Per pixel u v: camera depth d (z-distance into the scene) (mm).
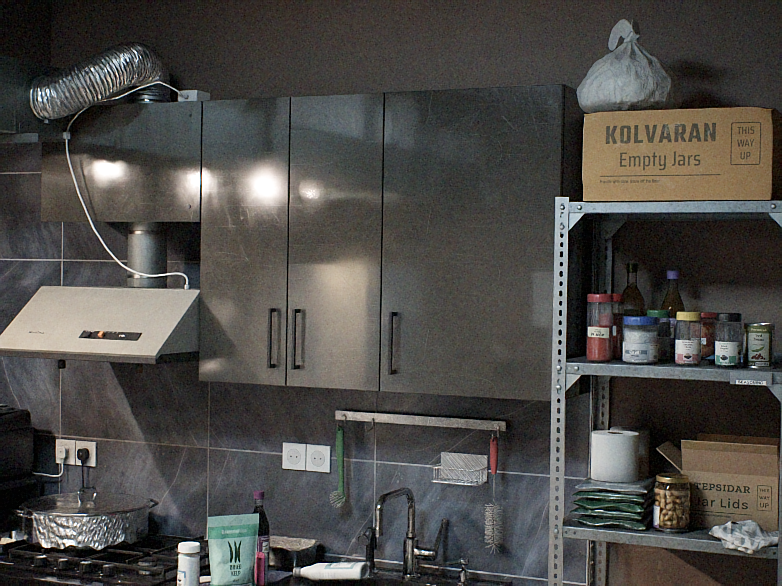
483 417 3884
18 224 4593
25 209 4580
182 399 4320
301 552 3968
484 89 3523
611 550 3739
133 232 4113
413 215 3613
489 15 3875
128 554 4098
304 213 3753
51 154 4121
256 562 3712
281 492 4169
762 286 3559
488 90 3519
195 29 4297
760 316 3562
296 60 4143
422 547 3872
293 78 4148
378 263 3658
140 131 3982
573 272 3562
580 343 3642
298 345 3765
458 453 3914
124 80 3940
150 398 4372
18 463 4388
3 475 4329
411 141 3613
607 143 3254
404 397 3989
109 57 3909
